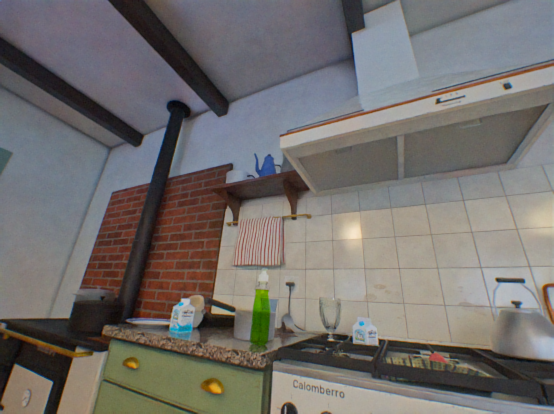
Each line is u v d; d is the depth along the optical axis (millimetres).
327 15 1458
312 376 558
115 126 2388
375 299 1073
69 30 1615
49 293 2248
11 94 2159
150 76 1942
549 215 911
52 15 1526
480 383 446
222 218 1641
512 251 922
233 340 769
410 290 1027
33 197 2227
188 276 1586
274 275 1335
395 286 1057
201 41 1652
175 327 872
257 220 1458
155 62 1821
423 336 949
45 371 1003
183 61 1683
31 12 1511
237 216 1591
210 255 1568
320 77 1765
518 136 839
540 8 1227
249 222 1481
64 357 1012
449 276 984
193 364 717
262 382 609
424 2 1359
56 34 1644
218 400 644
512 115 752
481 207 1021
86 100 2165
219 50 1707
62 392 939
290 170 1370
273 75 1876
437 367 483
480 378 448
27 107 2257
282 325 1019
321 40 1602
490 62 1243
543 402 402
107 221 2301
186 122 2371
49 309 2232
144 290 1724
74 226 2506
